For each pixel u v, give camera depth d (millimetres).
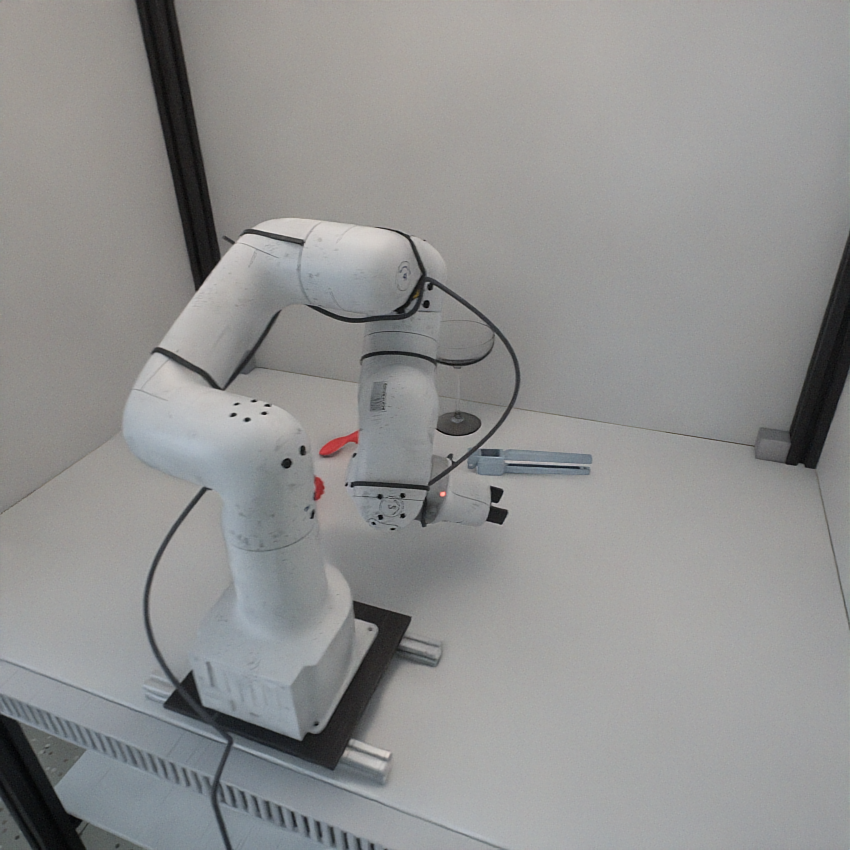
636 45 817
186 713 605
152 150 1058
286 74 992
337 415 1122
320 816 551
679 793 557
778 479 936
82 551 839
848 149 791
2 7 800
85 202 956
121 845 1214
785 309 902
